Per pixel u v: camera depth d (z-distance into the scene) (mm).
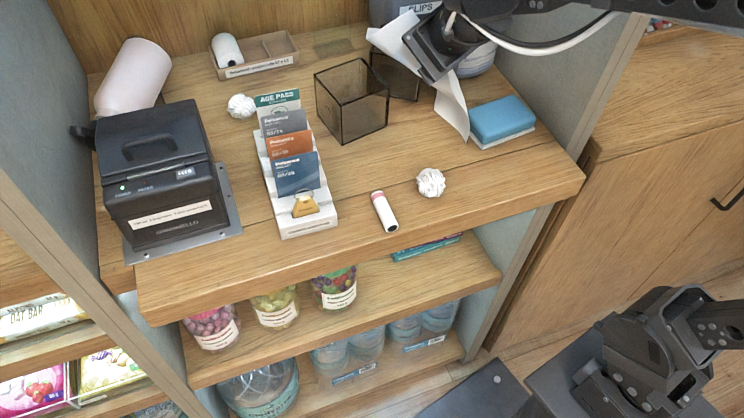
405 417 1352
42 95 566
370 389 1301
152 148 562
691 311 474
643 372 509
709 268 1553
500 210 675
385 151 711
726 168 960
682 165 873
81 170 629
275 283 607
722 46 891
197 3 771
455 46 579
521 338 1372
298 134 580
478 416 1347
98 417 847
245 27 831
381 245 630
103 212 632
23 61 537
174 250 599
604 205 883
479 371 1421
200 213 582
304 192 620
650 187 896
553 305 1242
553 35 683
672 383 495
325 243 614
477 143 720
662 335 476
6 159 430
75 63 750
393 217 620
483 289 1046
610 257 1117
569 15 643
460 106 736
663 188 922
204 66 815
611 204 891
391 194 663
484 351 1471
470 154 712
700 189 996
